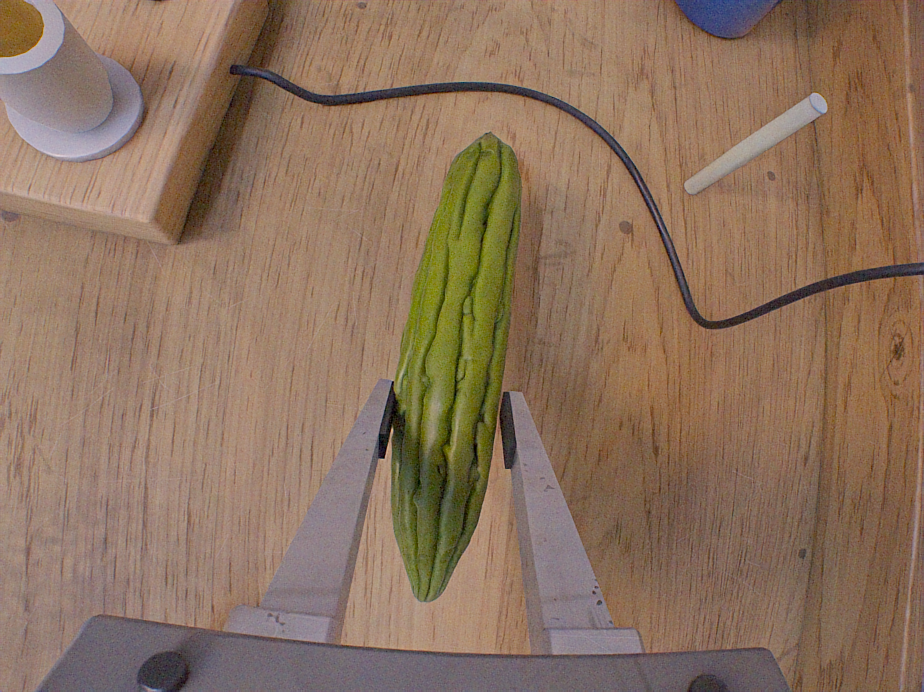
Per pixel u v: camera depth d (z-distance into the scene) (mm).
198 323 218
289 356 228
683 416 276
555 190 265
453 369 158
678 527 271
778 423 293
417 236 245
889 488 249
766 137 218
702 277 285
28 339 198
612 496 262
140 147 183
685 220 285
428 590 167
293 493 224
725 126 299
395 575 233
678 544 271
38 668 191
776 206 305
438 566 163
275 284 228
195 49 190
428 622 235
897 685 225
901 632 228
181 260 217
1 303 196
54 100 150
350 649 64
